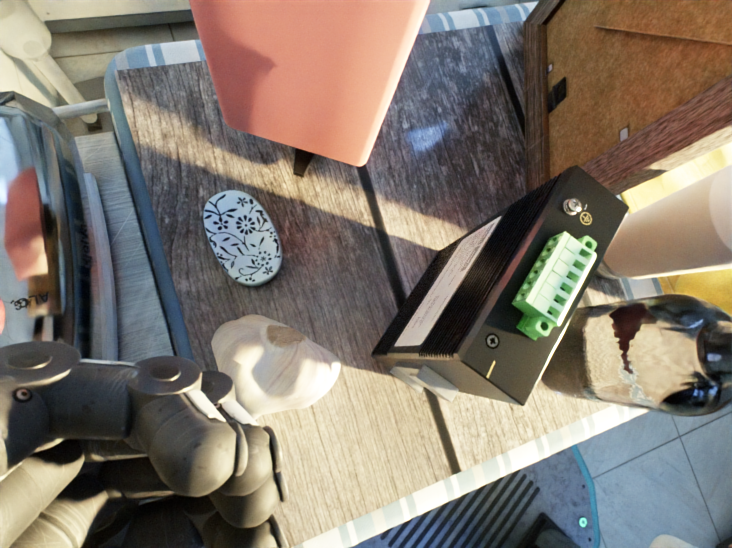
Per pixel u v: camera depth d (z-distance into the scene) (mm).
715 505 1334
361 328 269
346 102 169
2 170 202
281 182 272
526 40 330
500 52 328
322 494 248
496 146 314
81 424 95
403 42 133
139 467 131
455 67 317
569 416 292
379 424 262
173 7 1100
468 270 188
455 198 299
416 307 234
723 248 214
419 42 313
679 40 200
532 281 137
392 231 284
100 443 114
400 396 268
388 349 230
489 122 316
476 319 140
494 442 277
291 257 266
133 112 258
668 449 1328
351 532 251
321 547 246
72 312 215
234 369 198
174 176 257
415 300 250
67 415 93
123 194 269
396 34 130
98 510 126
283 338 213
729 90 172
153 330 260
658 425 1334
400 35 130
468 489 274
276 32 140
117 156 272
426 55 312
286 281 263
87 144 269
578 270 138
